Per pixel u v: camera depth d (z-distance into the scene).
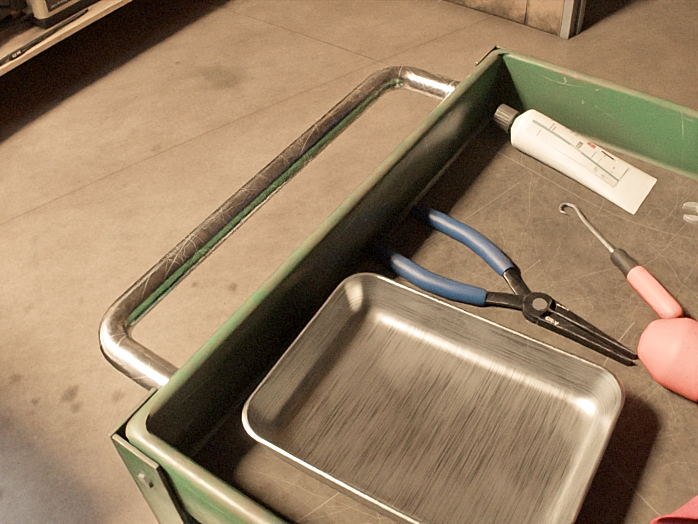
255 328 0.453
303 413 0.446
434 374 0.462
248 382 0.471
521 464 0.415
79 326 1.553
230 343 0.435
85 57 2.359
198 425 0.438
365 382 0.460
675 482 0.411
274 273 0.464
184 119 2.073
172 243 1.720
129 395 1.424
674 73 2.149
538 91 0.642
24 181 1.914
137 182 1.885
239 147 1.968
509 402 0.445
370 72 2.200
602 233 0.558
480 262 0.542
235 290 1.609
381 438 0.432
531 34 2.329
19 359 1.494
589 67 2.181
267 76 2.210
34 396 1.427
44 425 1.379
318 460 0.423
